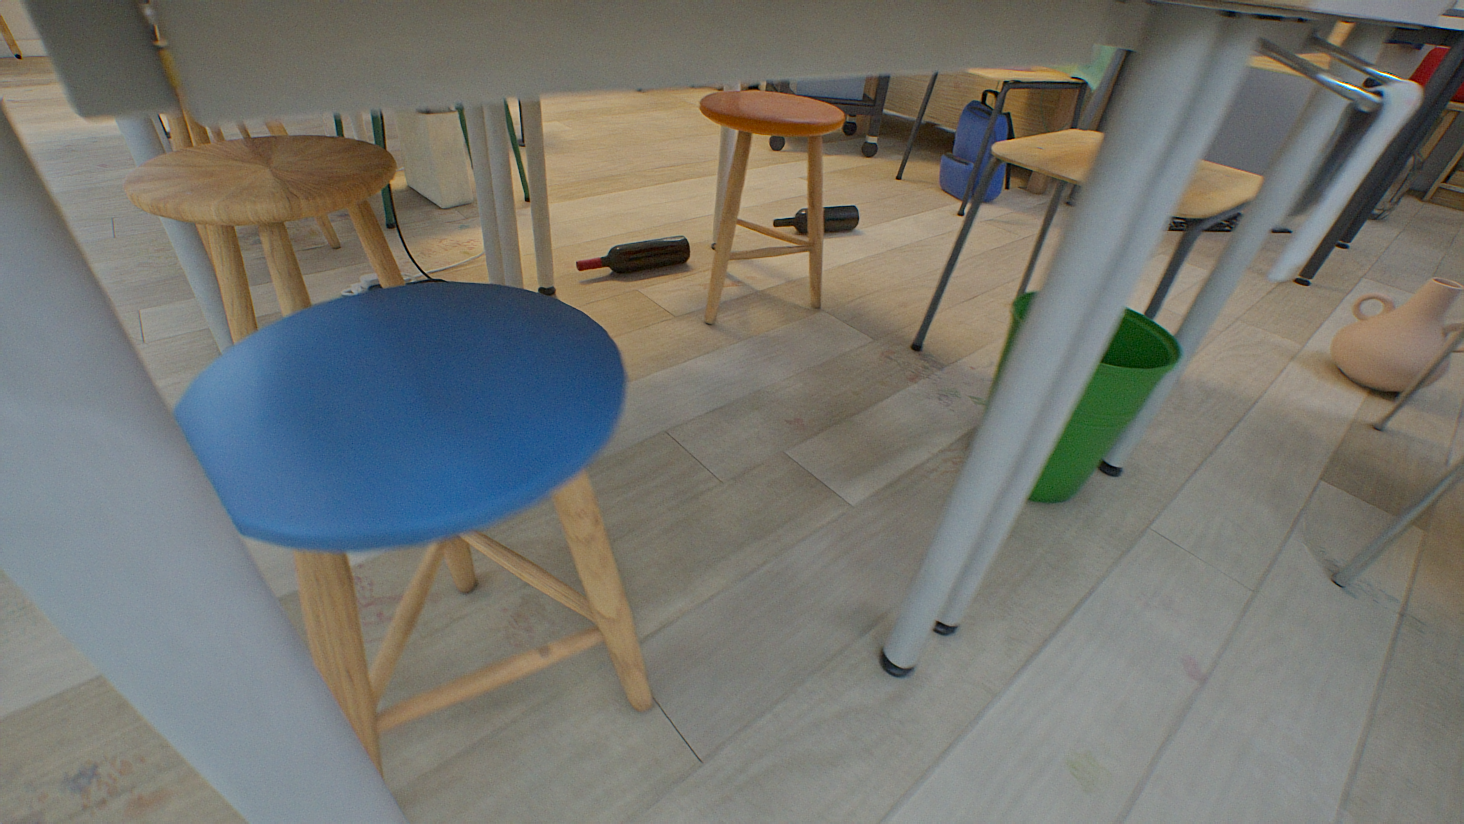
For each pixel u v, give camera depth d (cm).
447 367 46.8
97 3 12.7
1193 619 88.2
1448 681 82.5
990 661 80.8
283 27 13.5
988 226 216.0
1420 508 84.5
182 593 14.2
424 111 198.5
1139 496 108.7
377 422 41.1
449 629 78.9
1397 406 127.5
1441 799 69.7
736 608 84.8
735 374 130.1
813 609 85.5
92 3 12.6
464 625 79.5
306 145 87.7
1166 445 121.4
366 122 266.4
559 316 53.4
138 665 14.4
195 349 123.4
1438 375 136.5
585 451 40.5
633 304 151.0
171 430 13.5
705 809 64.5
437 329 50.8
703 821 63.6
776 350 138.9
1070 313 47.1
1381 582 96.3
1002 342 149.8
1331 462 121.0
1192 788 69.3
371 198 195.2
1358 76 72.7
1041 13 31.5
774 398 124.3
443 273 157.2
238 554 15.8
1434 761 73.3
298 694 18.5
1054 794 67.9
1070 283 45.8
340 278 151.4
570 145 257.3
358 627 47.6
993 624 85.4
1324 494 112.8
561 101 322.2
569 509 51.2
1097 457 99.1
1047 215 147.9
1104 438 95.4
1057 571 93.8
